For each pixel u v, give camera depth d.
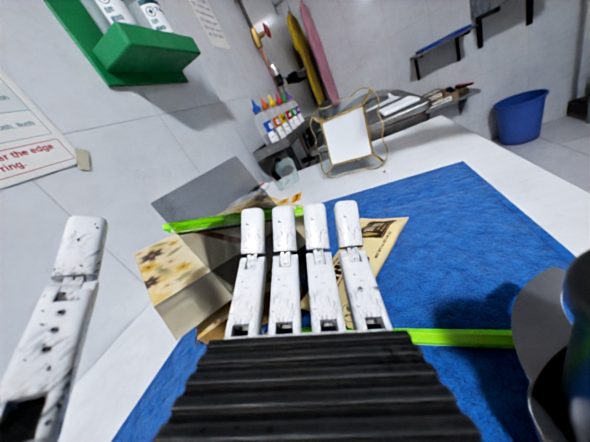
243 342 0.076
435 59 1.823
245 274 0.117
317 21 1.886
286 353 0.069
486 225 0.209
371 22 1.800
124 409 0.228
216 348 0.075
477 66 1.780
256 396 0.056
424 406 0.051
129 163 0.447
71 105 0.384
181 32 0.683
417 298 0.180
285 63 1.580
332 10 1.822
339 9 1.808
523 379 0.117
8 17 0.341
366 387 0.057
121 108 0.460
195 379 0.062
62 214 0.339
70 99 0.385
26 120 0.329
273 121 0.837
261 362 0.067
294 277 0.113
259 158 0.817
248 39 1.115
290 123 0.995
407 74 1.925
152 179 0.481
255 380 0.060
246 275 0.116
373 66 1.957
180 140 0.576
